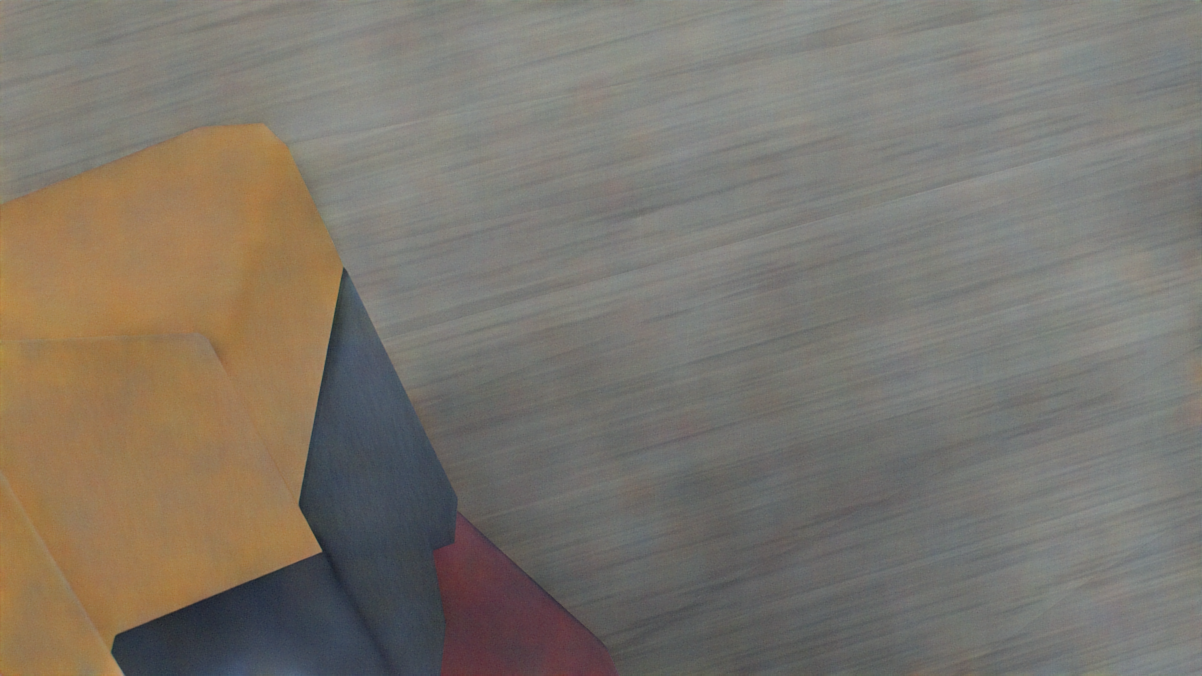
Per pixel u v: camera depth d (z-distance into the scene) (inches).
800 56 5.01
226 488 2.78
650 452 5.24
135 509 2.47
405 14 4.80
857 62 5.04
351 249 4.94
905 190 5.16
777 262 5.16
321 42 4.78
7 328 3.25
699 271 5.12
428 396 5.09
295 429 3.10
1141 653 5.69
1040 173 5.22
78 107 4.71
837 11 4.99
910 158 5.14
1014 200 5.23
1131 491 5.54
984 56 5.10
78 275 3.30
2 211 3.58
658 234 5.08
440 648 3.41
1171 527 5.59
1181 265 5.37
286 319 3.20
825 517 5.39
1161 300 5.39
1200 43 5.19
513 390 5.13
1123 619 5.65
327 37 4.78
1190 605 5.68
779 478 5.33
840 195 5.13
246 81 4.77
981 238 5.24
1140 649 5.69
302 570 3.10
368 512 3.29
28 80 4.67
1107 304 5.36
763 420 5.27
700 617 5.41
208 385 2.85
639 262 5.09
